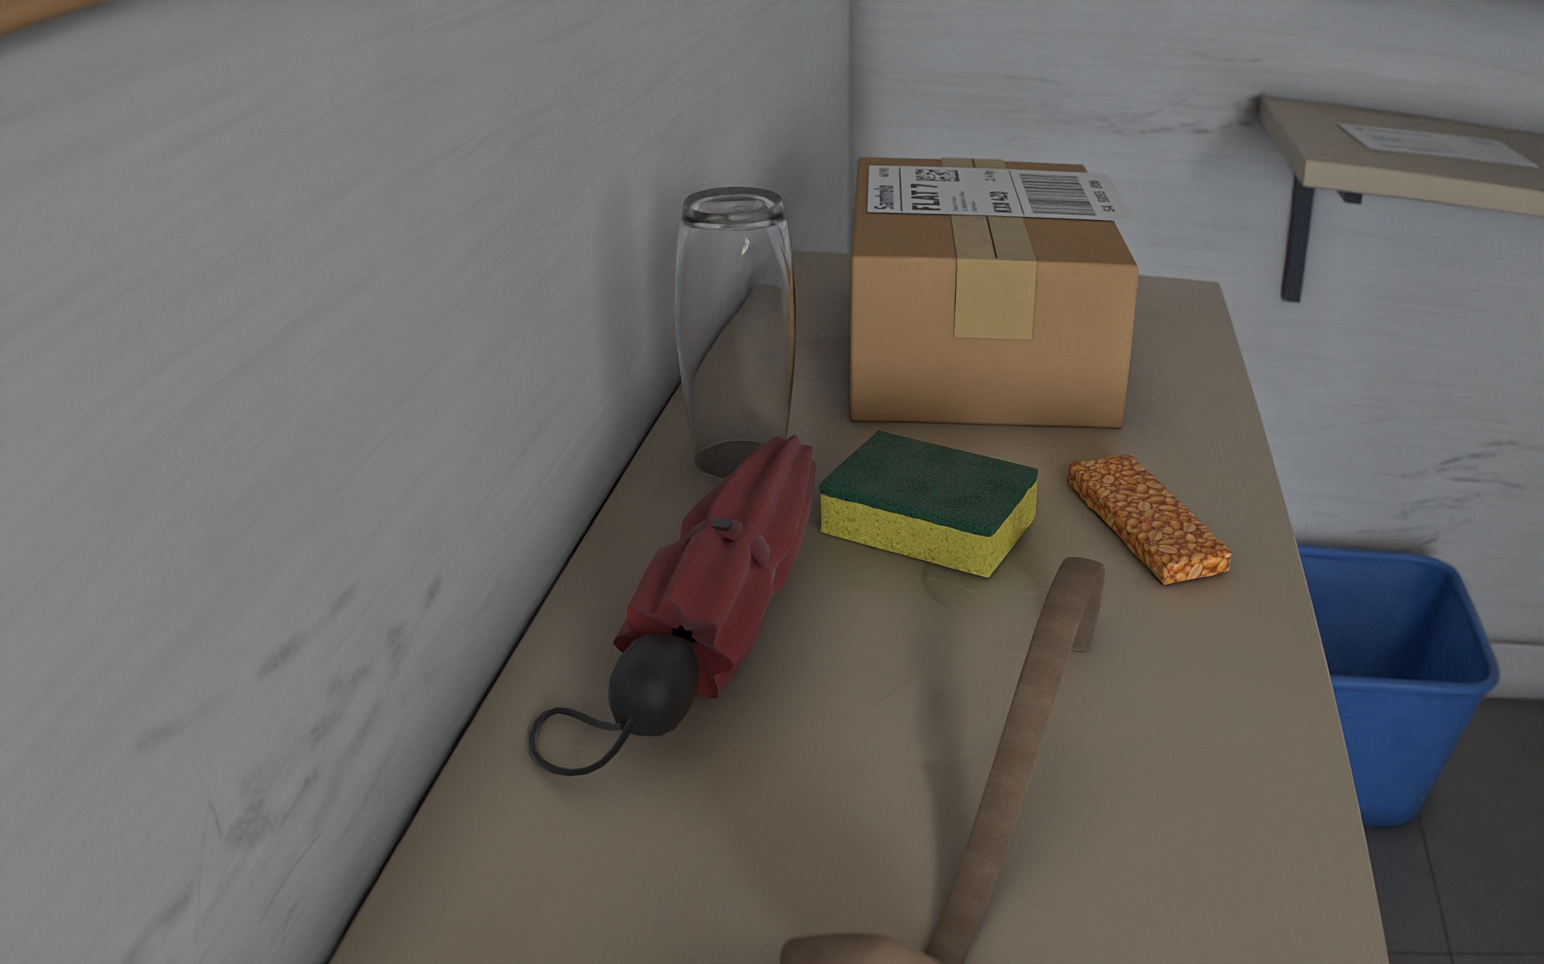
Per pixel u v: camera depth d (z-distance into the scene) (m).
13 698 0.287
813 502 0.750
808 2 1.272
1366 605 1.729
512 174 0.588
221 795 0.387
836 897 0.483
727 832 0.516
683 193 0.881
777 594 0.668
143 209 0.327
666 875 0.494
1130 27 1.499
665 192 0.838
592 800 0.533
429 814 0.523
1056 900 0.478
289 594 0.426
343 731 0.469
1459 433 1.645
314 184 0.417
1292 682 0.591
